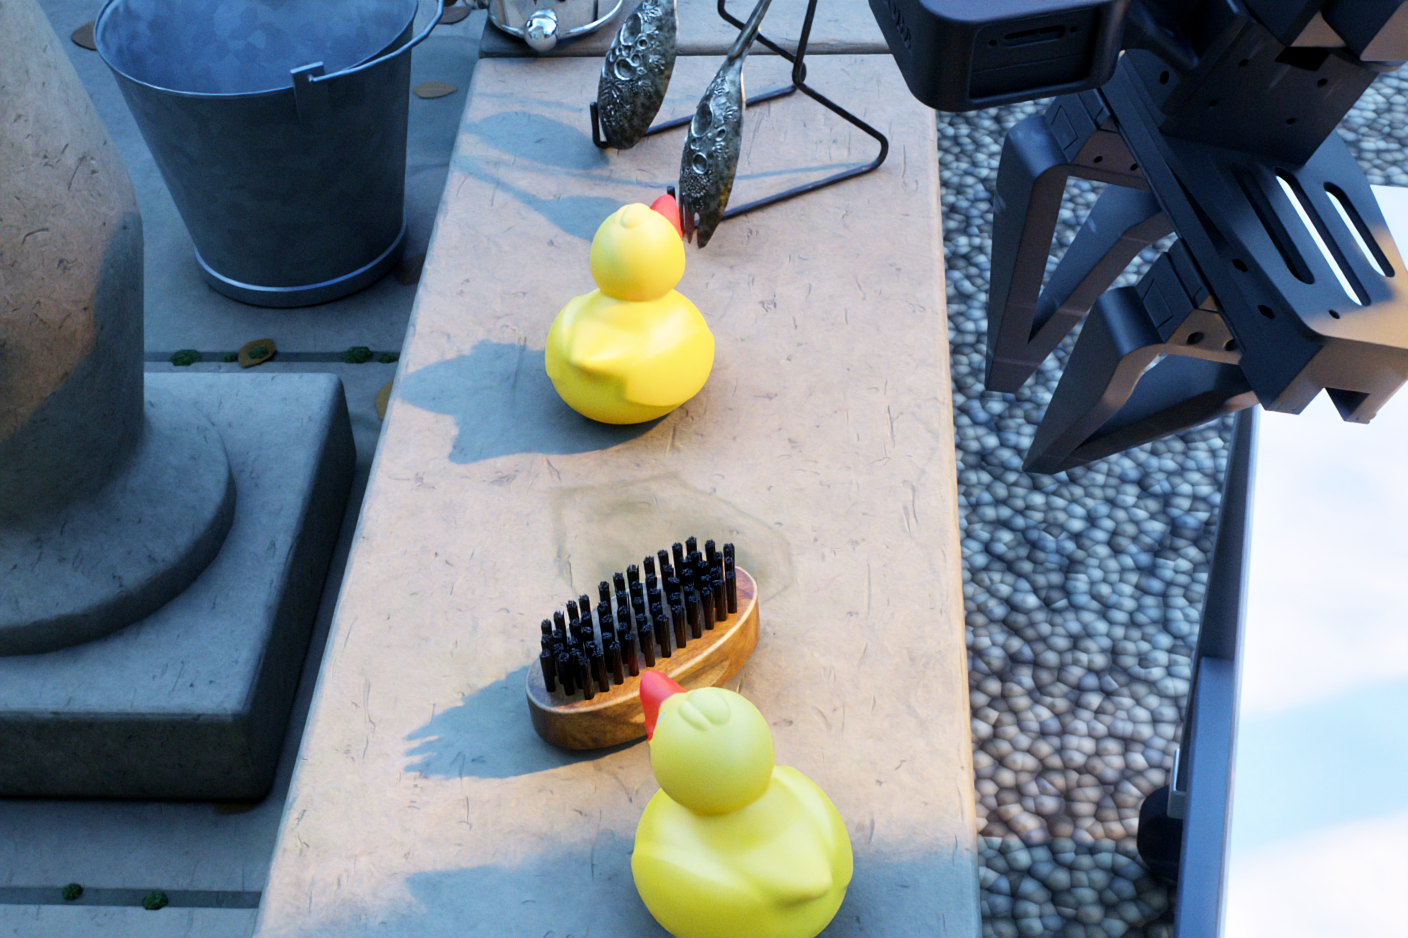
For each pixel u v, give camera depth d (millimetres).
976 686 1426
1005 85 450
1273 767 723
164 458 1548
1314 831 702
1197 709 1128
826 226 1036
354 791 777
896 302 987
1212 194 477
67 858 1474
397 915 734
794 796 704
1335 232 490
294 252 1900
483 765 784
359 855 755
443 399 947
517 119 1122
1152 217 562
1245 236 470
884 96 1124
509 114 1126
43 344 1361
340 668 825
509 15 1168
